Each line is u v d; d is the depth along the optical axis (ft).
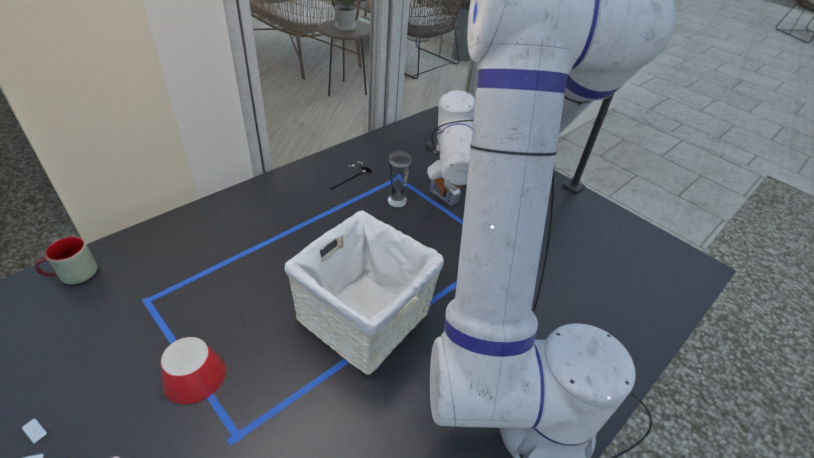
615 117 12.676
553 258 4.500
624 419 3.299
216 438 3.021
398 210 4.893
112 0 3.735
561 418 2.543
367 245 3.887
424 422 3.198
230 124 5.124
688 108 13.454
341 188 5.113
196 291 3.919
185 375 3.067
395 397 3.323
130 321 3.649
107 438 2.966
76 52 3.761
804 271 8.553
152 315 3.705
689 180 10.558
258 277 4.080
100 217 4.673
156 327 3.625
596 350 2.611
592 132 4.910
